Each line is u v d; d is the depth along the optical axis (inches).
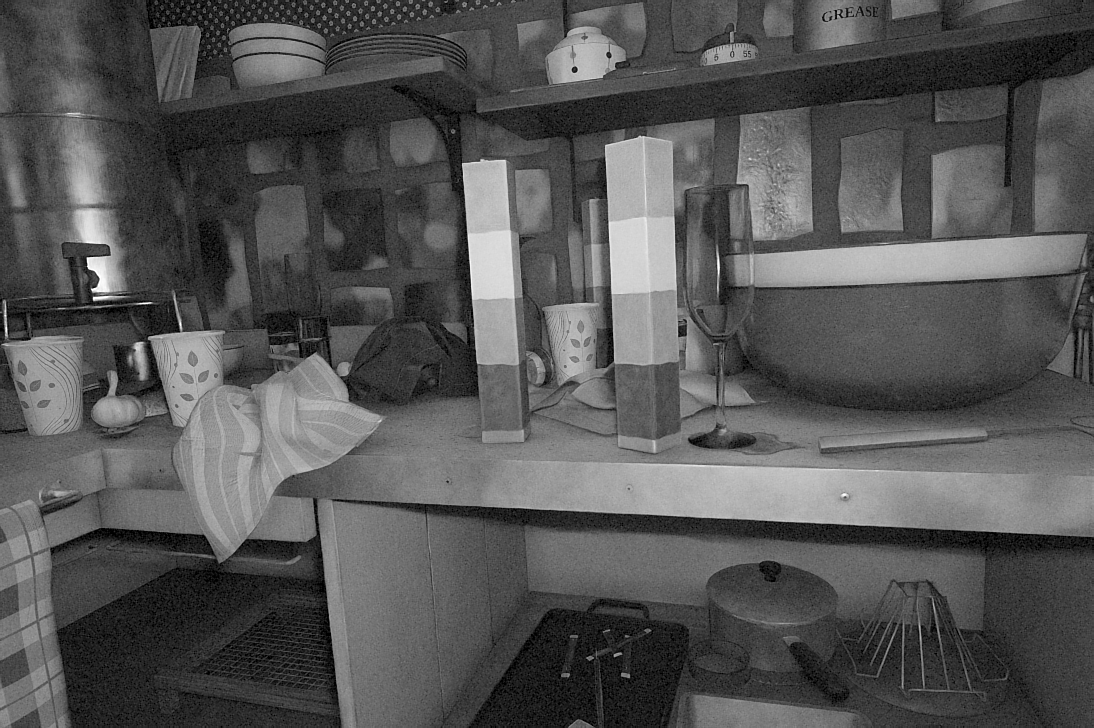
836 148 38.76
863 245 22.44
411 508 31.42
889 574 41.63
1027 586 33.25
